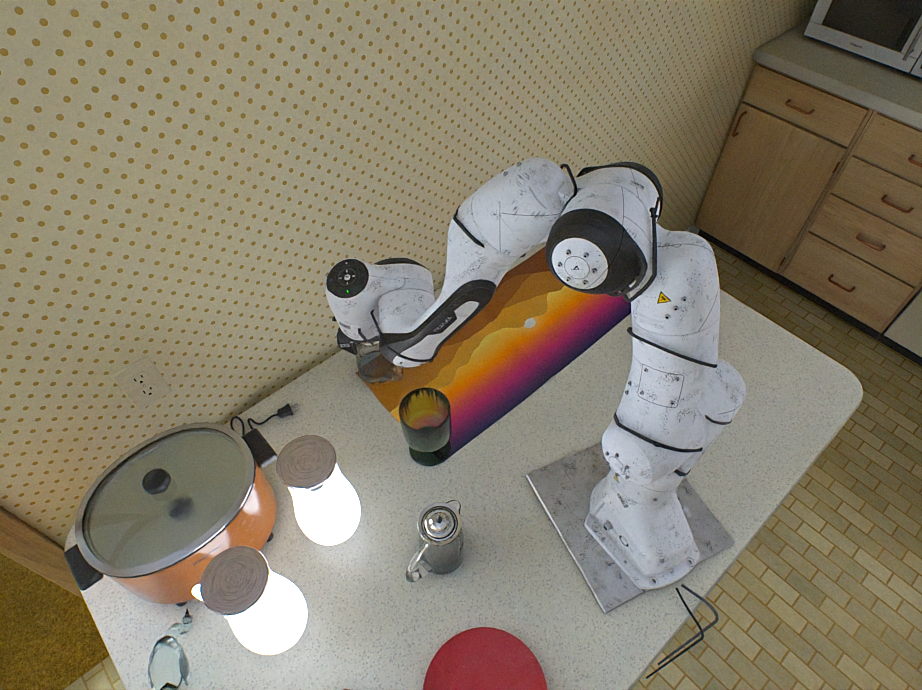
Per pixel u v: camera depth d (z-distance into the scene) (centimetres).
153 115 82.0
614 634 99.7
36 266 83.1
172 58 79.3
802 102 203.4
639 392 80.1
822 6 198.5
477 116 127.7
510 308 147.2
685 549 102.5
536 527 111.6
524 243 77.1
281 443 123.0
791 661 163.3
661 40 159.7
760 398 130.3
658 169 207.9
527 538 110.3
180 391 116.0
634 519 101.4
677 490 108.2
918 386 222.8
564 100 145.8
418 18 102.5
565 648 98.3
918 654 164.1
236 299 112.0
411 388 131.8
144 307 99.2
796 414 127.6
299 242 114.4
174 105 83.2
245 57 86.0
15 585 175.8
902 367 228.6
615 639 99.2
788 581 177.2
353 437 124.0
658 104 179.8
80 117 75.9
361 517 112.8
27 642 165.8
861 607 172.3
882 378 225.2
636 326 76.3
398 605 102.7
